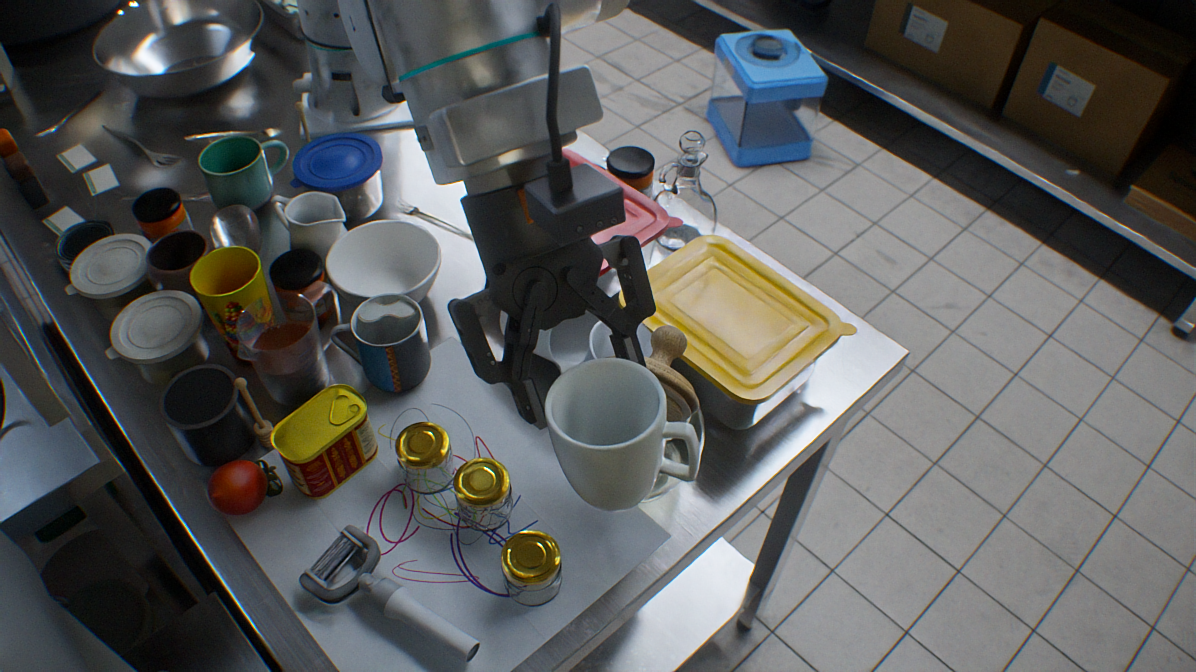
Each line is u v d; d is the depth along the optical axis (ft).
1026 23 7.752
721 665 5.502
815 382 3.362
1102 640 5.601
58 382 3.134
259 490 2.818
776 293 3.265
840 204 8.510
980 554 6.043
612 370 2.021
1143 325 7.566
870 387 3.354
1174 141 8.293
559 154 1.526
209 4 4.775
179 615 3.857
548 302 1.919
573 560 2.849
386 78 1.810
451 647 2.552
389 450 3.108
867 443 6.664
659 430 1.884
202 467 3.031
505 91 1.622
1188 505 6.313
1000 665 5.496
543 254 1.894
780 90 8.173
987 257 8.085
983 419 6.834
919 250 8.113
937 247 8.150
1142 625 5.669
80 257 3.432
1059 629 5.659
